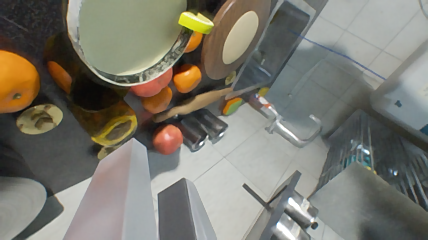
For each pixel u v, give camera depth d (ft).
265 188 2.331
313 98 4.069
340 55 3.626
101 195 0.186
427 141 2.749
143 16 0.542
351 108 3.742
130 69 0.626
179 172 2.015
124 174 0.190
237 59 1.957
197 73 1.515
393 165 2.768
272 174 2.566
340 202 2.124
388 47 3.236
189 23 0.570
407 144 3.347
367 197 1.966
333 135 3.954
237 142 2.772
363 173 1.932
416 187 2.855
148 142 1.951
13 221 0.956
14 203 0.891
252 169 2.485
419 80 2.624
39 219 1.289
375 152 3.386
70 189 1.494
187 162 2.153
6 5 0.650
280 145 3.163
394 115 2.860
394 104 2.829
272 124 3.245
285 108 4.372
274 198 2.002
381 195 1.894
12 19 0.682
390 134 3.441
